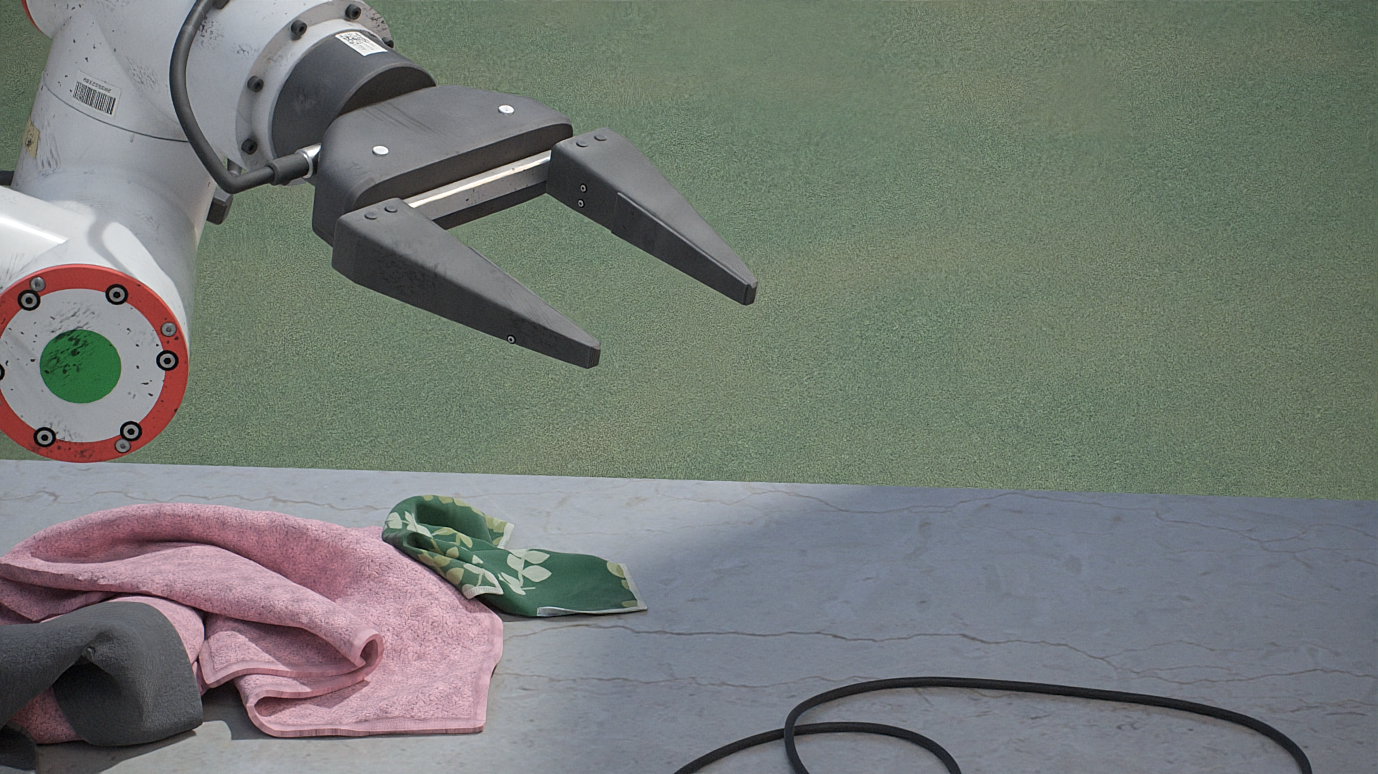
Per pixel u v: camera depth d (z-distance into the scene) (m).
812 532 2.118
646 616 2.024
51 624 1.887
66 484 2.216
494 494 2.182
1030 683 1.925
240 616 1.959
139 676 1.878
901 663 1.962
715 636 1.999
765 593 2.046
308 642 1.961
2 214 1.329
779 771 1.856
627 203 1.322
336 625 1.933
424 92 1.349
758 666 1.964
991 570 2.064
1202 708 1.895
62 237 1.334
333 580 2.013
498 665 1.975
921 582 2.052
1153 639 1.978
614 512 2.152
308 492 2.193
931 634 1.992
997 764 1.855
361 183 1.287
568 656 1.982
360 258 1.271
